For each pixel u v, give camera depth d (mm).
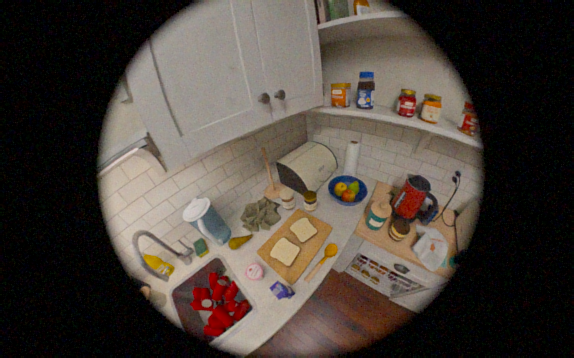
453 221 422
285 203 687
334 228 596
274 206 724
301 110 467
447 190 476
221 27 189
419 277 397
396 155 643
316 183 804
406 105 365
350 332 597
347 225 596
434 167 501
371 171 815
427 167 532
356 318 685
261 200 799
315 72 450
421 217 457
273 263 478
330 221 632
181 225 527
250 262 506
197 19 146
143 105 149
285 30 298
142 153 279
